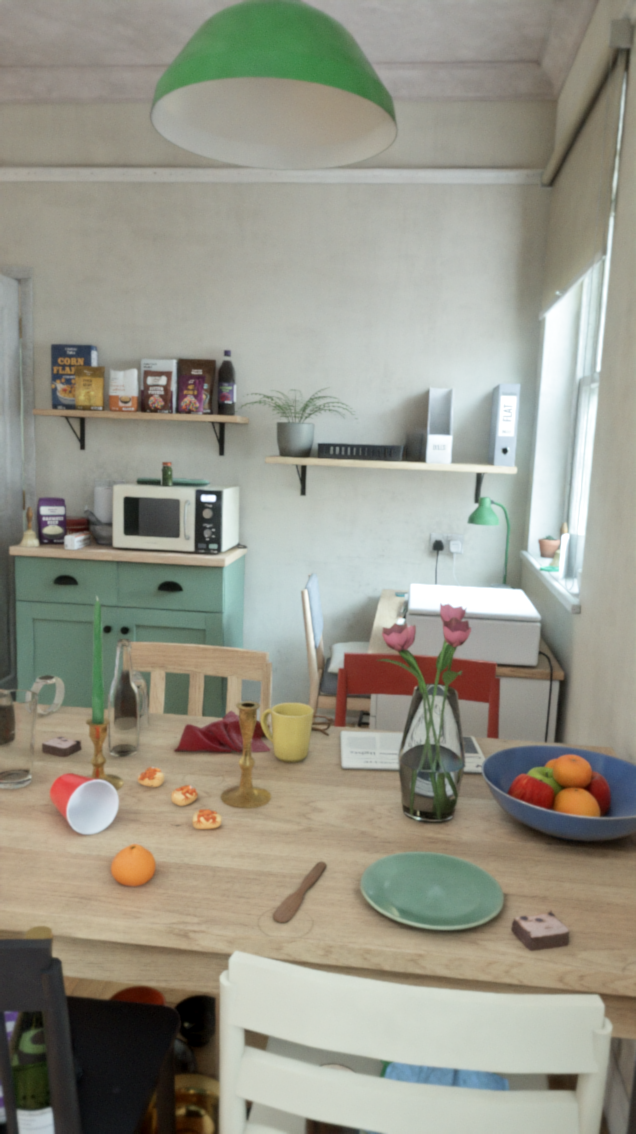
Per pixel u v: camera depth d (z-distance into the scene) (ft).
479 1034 2.606
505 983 3.548
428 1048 2.628
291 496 11.991
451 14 9.391
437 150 11.046
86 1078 3.915
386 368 11.560
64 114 11.519
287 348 11.671
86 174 11.566
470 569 11.862
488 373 11.416
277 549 12.136
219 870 3.973
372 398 11.645
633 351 6.231
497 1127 2.713
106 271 11.789
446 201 11.133
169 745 5.542
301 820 4.527
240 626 12.092
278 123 4.685
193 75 3.686
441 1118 2.723
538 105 10.823
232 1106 2.901
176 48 10.478
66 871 3.912
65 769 5.085
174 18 9.722
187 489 10.799
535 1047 2.610
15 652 12.501
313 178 11.243
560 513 11.119
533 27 9.611
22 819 4.415
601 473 7.072
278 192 11.358
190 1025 6.306
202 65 3.666
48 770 5.060
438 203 11.148
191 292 11.700
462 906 3.696
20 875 3.861
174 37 10.189
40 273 11.900
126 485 11.001
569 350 10.785
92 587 11.068
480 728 8.069
